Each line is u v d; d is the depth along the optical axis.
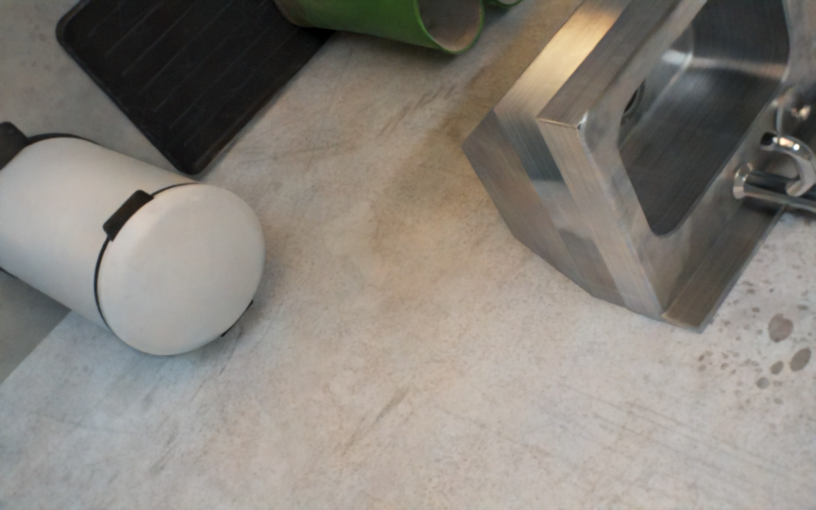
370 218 1.493
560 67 0.989
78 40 1.495
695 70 1.262
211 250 1.297
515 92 0.992
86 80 1.528
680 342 1.154
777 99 1.207
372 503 1.179
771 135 1.098
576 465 1.107
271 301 1.463
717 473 1.039
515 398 1.193
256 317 1.455
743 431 1.056
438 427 1.210
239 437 1.323
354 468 1.220
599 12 1.019
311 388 1.328
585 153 0.953
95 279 1.242
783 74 1.208
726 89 1.229
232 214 1.319
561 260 1.231
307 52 1.801
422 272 1.382
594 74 0.960
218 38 1.668
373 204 1.510
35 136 1.490
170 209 1.253
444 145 1.532
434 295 1.347
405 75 1.683
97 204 1.286
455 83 1.617
